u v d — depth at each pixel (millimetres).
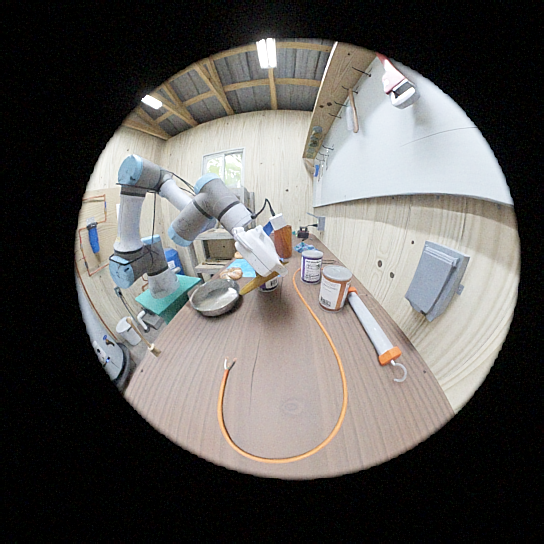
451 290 95
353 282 436
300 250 755
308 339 221
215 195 178
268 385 129
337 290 266
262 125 921
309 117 914
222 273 413
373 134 222
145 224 862
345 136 385
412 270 211
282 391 122
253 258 168
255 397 107
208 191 171
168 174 182
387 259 298
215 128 828
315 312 296
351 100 196
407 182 174
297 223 1441
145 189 120
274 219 210
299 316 282
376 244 348
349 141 365
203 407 64
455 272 85
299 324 259
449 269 90
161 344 129
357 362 165
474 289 64
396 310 248
